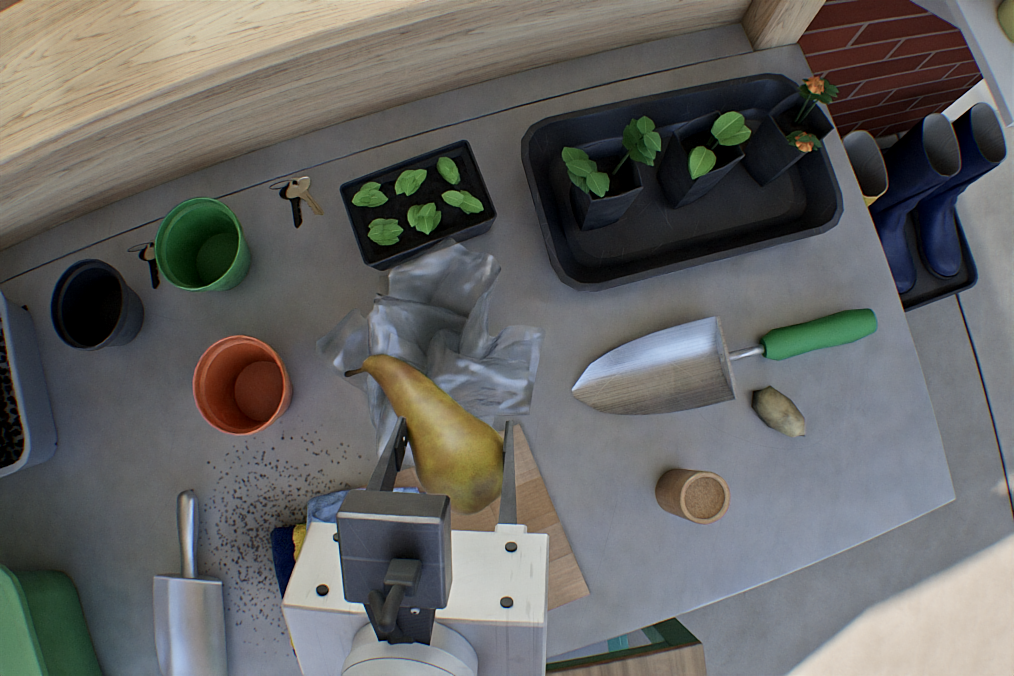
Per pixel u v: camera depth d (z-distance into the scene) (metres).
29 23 0.445
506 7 0.686
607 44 0.820
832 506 0.769
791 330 0.766
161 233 0.715
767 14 0.777
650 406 0.767
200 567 0.741
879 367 0.792
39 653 0.581
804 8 0.757
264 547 0.747
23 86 0.438
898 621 1.572
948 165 1.400
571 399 0.778
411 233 0.748
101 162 0.698
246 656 0.729
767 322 0.795
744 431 0.778
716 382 0.776
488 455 0.496
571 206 0.804
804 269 0.805
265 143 0.800
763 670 1.552
